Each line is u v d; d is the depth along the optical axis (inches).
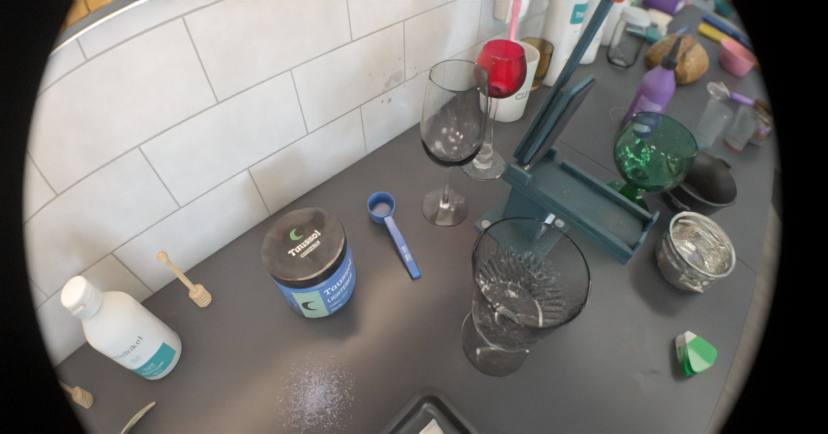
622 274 17.71
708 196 20.26
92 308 11.11
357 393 14.55
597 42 30.40
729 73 32.19
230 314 16.94
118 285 15.76
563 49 26.70
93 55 10.38
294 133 18.89
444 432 13.36
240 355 15.62
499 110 25.56
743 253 18.01
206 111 14.74
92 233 13.56
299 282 13.97
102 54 10.60
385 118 23.50
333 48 17.65
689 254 17.92
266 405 14.23
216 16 12.87
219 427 13.60
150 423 13.51
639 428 12.98
